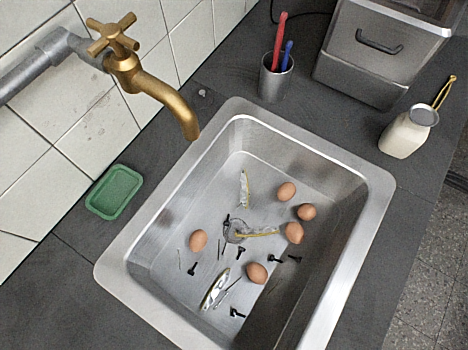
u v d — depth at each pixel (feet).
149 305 1.623
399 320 4.093
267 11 2.638
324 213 2.407
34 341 1.559
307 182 2.457
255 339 2.030
